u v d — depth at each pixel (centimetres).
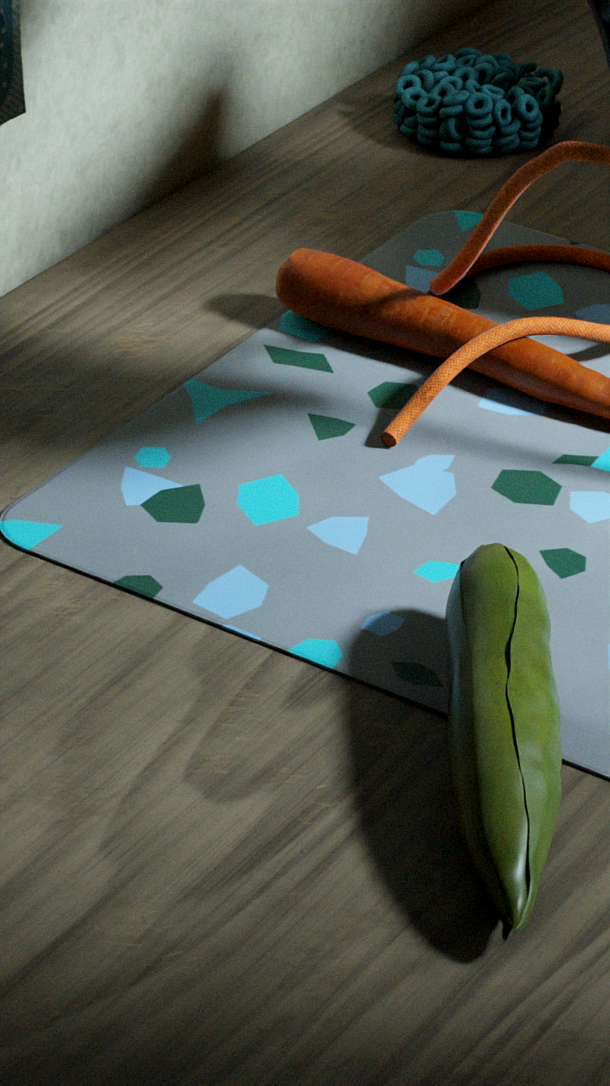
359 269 111.3
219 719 90.5
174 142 122.9
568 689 92.2
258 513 100.9
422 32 139.0
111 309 114.0
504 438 105.9
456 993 79.8
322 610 95.8
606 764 88.8
